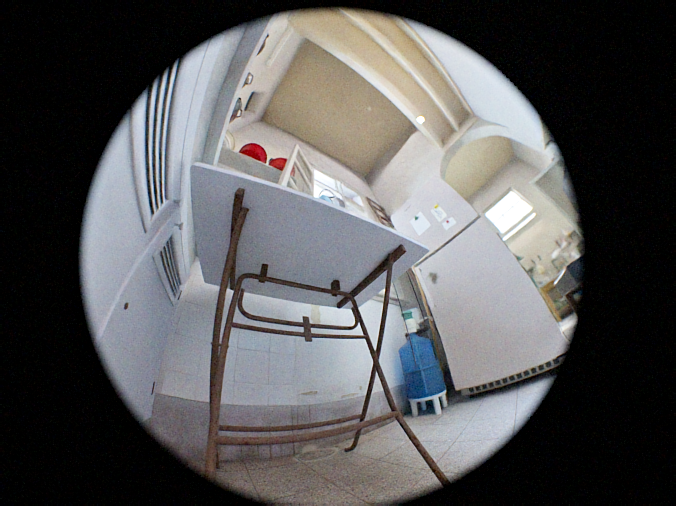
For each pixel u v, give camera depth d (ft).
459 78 3.976
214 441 0.550
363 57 4.299
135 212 0.602
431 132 6.488
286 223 1.567
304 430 1.779
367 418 2.353
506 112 3.474
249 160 4.047
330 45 3.673
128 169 0.435
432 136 6.648
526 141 3.648
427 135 7.016
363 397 2.609
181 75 0.400
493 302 2.501
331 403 2.263
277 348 2.433
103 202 0.355
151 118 0.410
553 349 1.296
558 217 7.072
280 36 3.310
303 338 2.822
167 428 0.925
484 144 10.491
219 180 1.132
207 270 1.987
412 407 2.605
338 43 3.596
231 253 1.220
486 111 4.452
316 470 1.090
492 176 12.956
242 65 0.777
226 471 0.856
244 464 1.068
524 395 1.272
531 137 3.248
